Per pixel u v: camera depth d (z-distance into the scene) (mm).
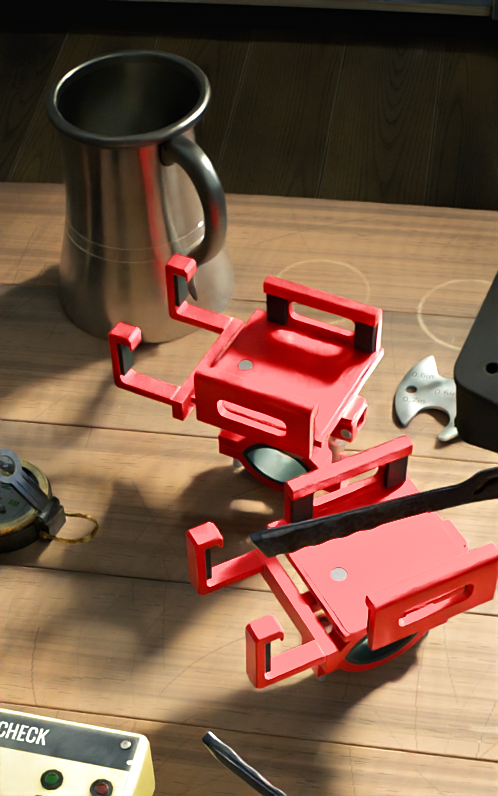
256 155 2153
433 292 822
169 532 732
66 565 724
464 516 723
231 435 730
